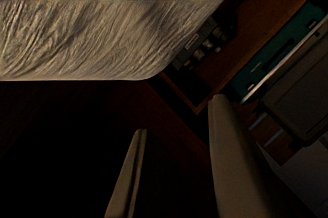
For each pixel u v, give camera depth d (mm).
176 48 723
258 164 51
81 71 531
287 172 2420
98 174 2277
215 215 2005
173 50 721
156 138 70
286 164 2418
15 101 1662
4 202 2517
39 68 450
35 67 442
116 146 2212
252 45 2424
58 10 392
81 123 2361
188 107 2249
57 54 448
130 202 56
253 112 2359
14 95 1620
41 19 382
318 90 2261
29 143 2091
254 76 1899
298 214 2171
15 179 2346
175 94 2263
